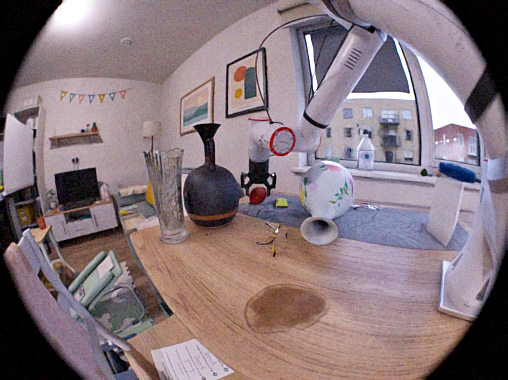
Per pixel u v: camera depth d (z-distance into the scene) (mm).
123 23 571
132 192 1578
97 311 415
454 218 145
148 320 550
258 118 473
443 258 133
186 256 286
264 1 735
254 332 129
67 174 1025
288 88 886
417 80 459
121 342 146
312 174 416
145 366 124
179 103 1772
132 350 155
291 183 987
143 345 191
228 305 173
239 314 158
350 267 228
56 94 664
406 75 504
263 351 102
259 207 605
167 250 298
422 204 492
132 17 558
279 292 197
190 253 298
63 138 954
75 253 851
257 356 95
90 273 505
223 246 334
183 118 1706
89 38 455
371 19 78
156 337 237
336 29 696
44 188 721
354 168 867
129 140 1902
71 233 940
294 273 238
